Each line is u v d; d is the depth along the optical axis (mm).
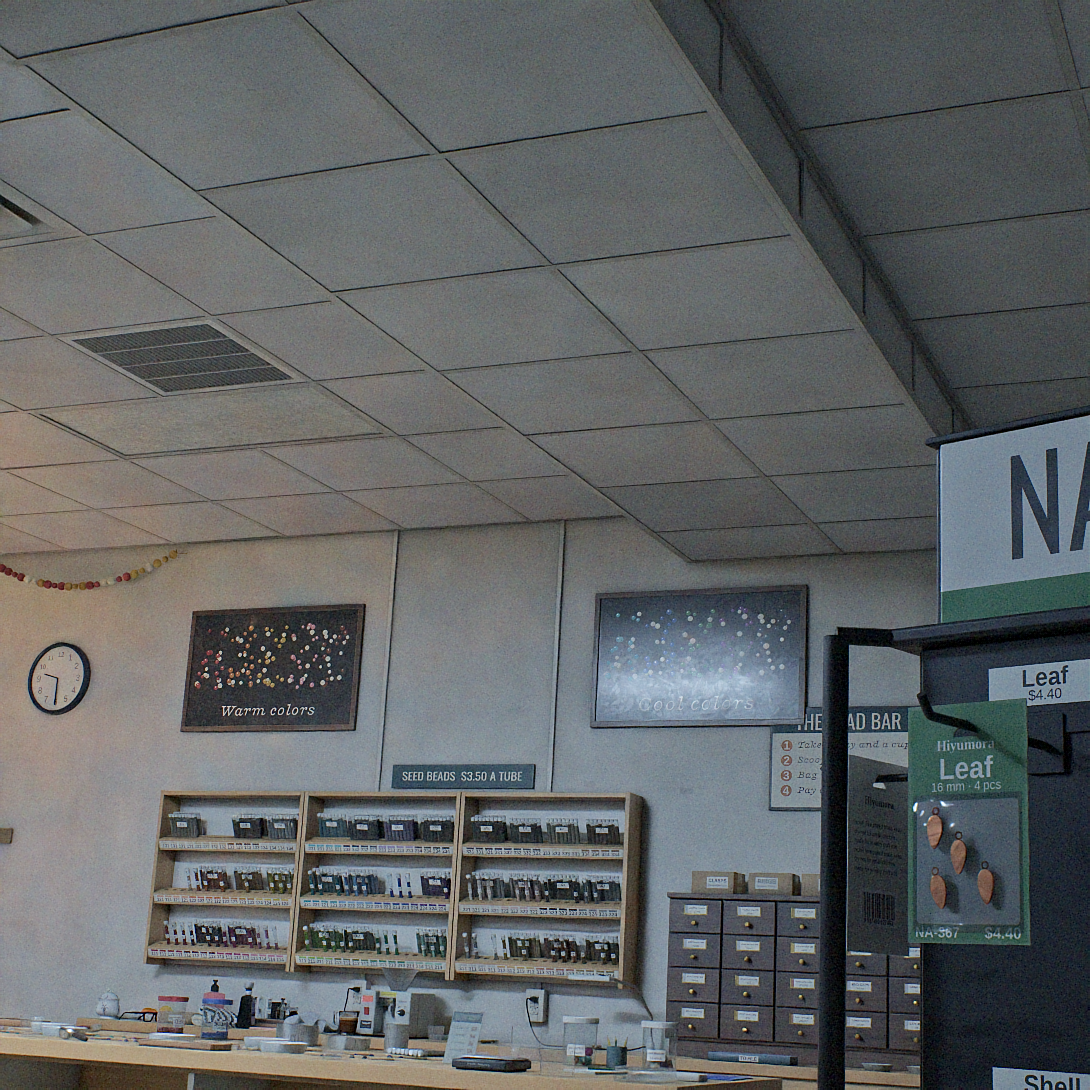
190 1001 7642
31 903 8101
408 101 3588
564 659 7339
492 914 7037
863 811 1031
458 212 4087
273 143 3798
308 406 6211
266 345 5619
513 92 3528
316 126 3713
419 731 7525
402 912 7328
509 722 7368
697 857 6901
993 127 3995
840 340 4745
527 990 6995
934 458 5709
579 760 7200
